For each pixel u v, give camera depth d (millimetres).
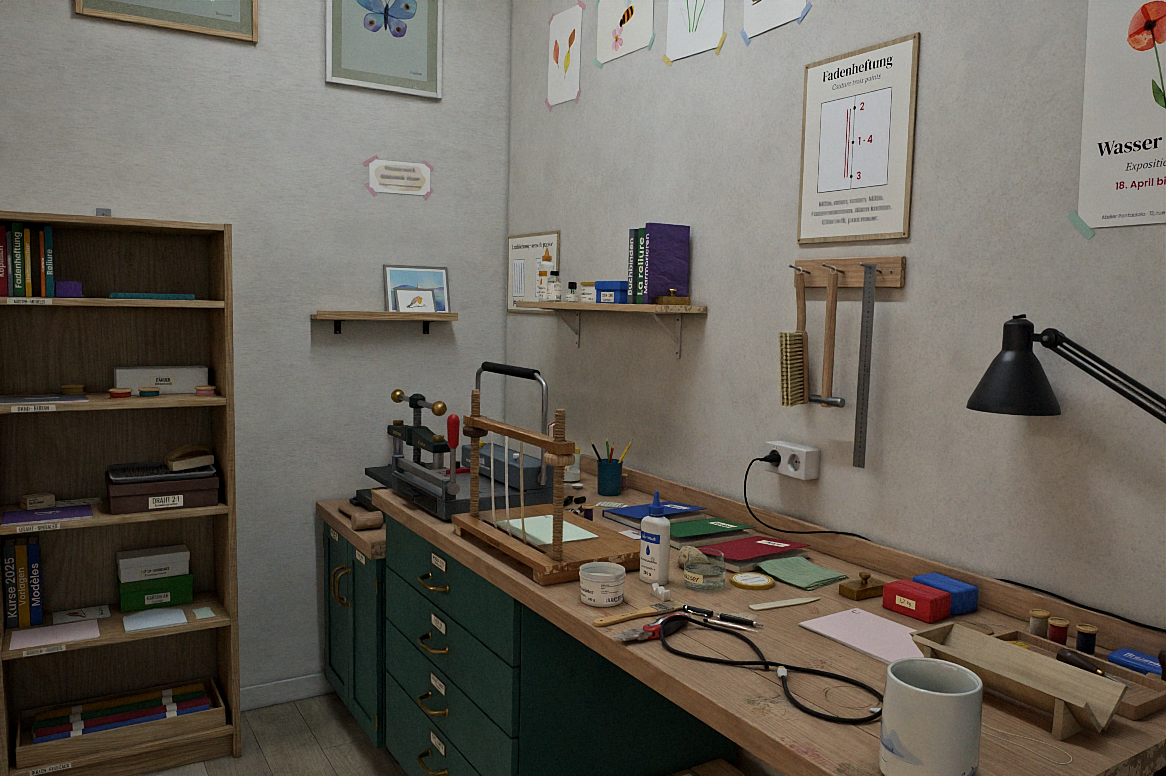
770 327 2102
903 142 1750
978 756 973
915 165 1736
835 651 1378
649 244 2264
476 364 3267
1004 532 1596
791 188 2028
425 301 3089
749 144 2144
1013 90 1553
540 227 3060
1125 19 1382
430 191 3104
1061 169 1484
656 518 1682
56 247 2497
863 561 1834
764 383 2126
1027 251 1542
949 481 1693
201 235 2682
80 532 2600
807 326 1999
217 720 2600
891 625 1480
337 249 2952
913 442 1761
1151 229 1363
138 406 2391
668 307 2231
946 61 1667
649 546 1686
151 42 2595
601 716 1925
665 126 2430
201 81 2679
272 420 2893
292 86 2823
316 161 2887
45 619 2520
